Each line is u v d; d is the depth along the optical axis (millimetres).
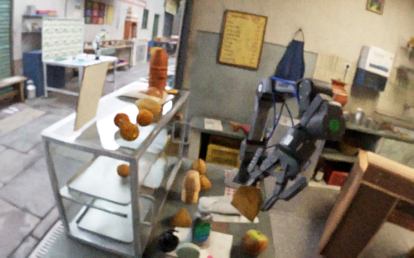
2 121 2630
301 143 429
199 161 948
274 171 451
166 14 12028
